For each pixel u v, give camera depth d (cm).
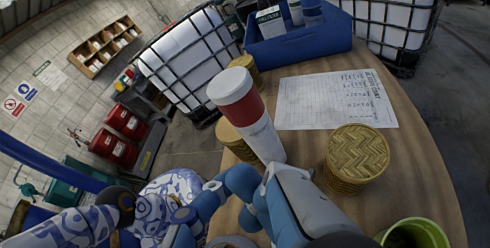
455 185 46.8
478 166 39.3
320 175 26.6
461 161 49.3
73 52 142.9
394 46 92.5
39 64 108.5
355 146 17.0
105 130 161.8
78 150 153.6
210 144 176.3
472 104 54.1
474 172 40.2
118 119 177.8
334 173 17.6
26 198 85.4
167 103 264.8
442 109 71.4
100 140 150.5
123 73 227.1
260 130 19.5
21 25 78.7
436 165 15.5
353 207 20.6
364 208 19.5
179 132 220.5
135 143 224.2
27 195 73.4
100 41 184.8
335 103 33.3
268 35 57.0
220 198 10.6
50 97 124.2
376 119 26.1
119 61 219.7
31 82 101.7
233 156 38.9
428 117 77.0
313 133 32.2
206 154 170.4
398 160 20.1
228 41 136.1
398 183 18.3
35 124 107.0
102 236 20.3
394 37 88.6
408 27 71.2
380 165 14.2
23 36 84.2
